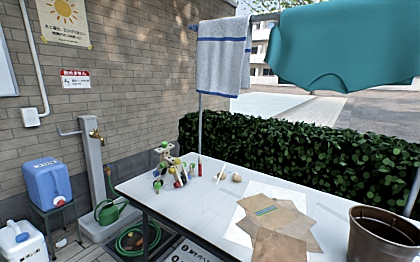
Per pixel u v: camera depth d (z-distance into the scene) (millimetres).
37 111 1470
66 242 1600
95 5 1649
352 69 816
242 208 865
